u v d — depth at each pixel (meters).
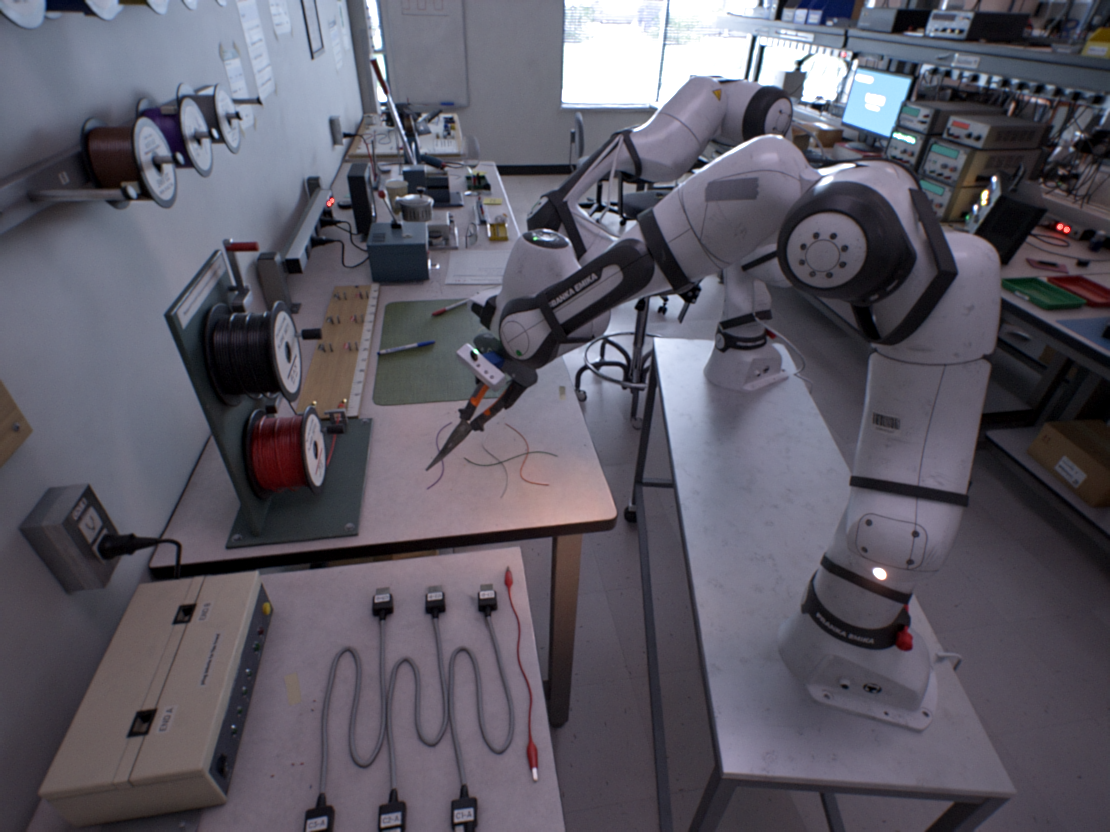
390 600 0.855
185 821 0.634
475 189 2.621
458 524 1.003
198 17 1.303
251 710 0.739
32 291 0.723
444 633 0.834
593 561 1.997
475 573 0.920
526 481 1.094
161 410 1.006
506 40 5.307
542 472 1.116
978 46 2.349
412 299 1.707
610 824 1.370
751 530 1.114
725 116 1.085
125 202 0.876
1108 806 1.430
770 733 0.809
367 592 0.886
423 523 1.002
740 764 0.776
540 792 0.673
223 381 0.832
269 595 0.877
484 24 5.209
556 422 1.245
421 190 2.044
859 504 0.653
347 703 0.750
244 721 0.717
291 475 0.948
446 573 0.919
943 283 0.535
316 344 1.458
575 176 1.030
